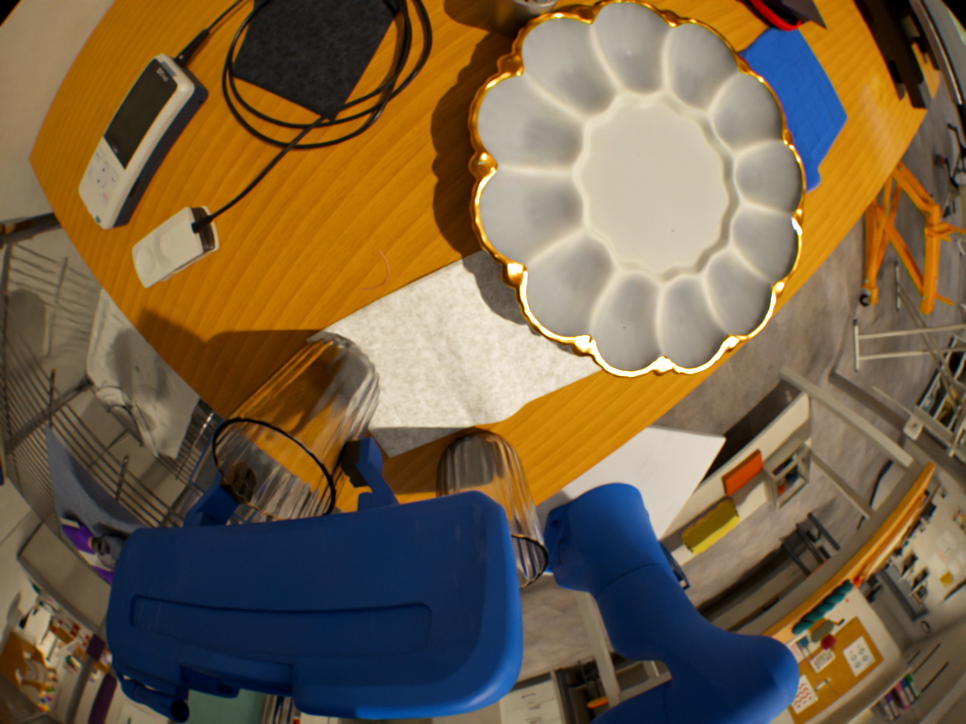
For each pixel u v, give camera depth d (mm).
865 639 1050
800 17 89
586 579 413
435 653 75
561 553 492
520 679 2625
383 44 136
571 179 169
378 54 139
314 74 138
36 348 253
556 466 278
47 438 155
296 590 92
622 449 450
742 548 1942
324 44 129
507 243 177
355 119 155
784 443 1215
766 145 151
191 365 210
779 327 1148
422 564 98
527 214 182
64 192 121
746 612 1979
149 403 425
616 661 2645
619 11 114
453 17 131
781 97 148
